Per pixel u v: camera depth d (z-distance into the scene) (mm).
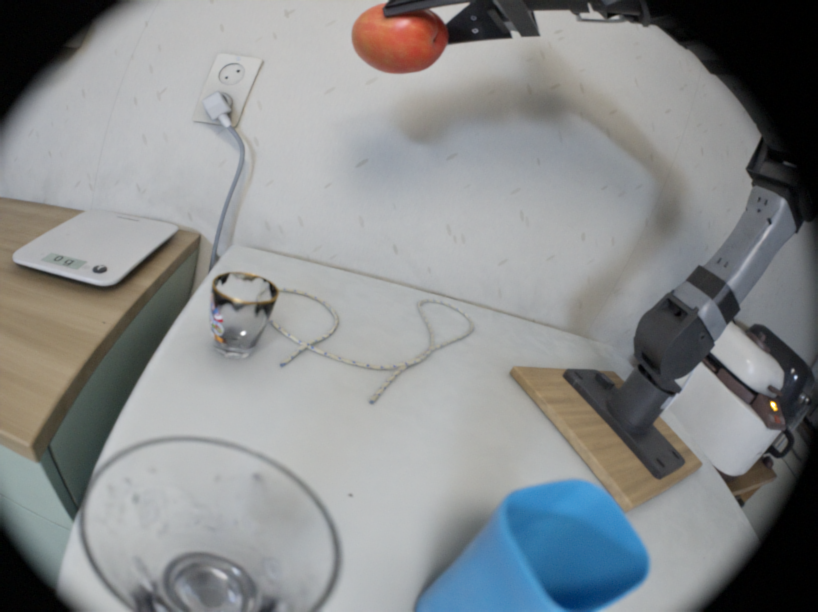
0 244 323
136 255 397
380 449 266
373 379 338
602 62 458
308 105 485
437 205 588
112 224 447
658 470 303
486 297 682
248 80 443
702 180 581
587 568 130
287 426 256
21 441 164
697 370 550
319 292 452
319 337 358
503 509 119
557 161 560
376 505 220
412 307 501
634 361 815
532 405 383
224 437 226
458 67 469
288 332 358
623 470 304
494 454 297
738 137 519
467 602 117
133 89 418
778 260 711
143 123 454
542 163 561
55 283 317
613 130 530
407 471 254
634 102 498
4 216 383
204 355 287
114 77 395
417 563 188
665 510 278
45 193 471
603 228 629
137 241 428
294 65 447
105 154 466
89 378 269
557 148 547
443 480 256
